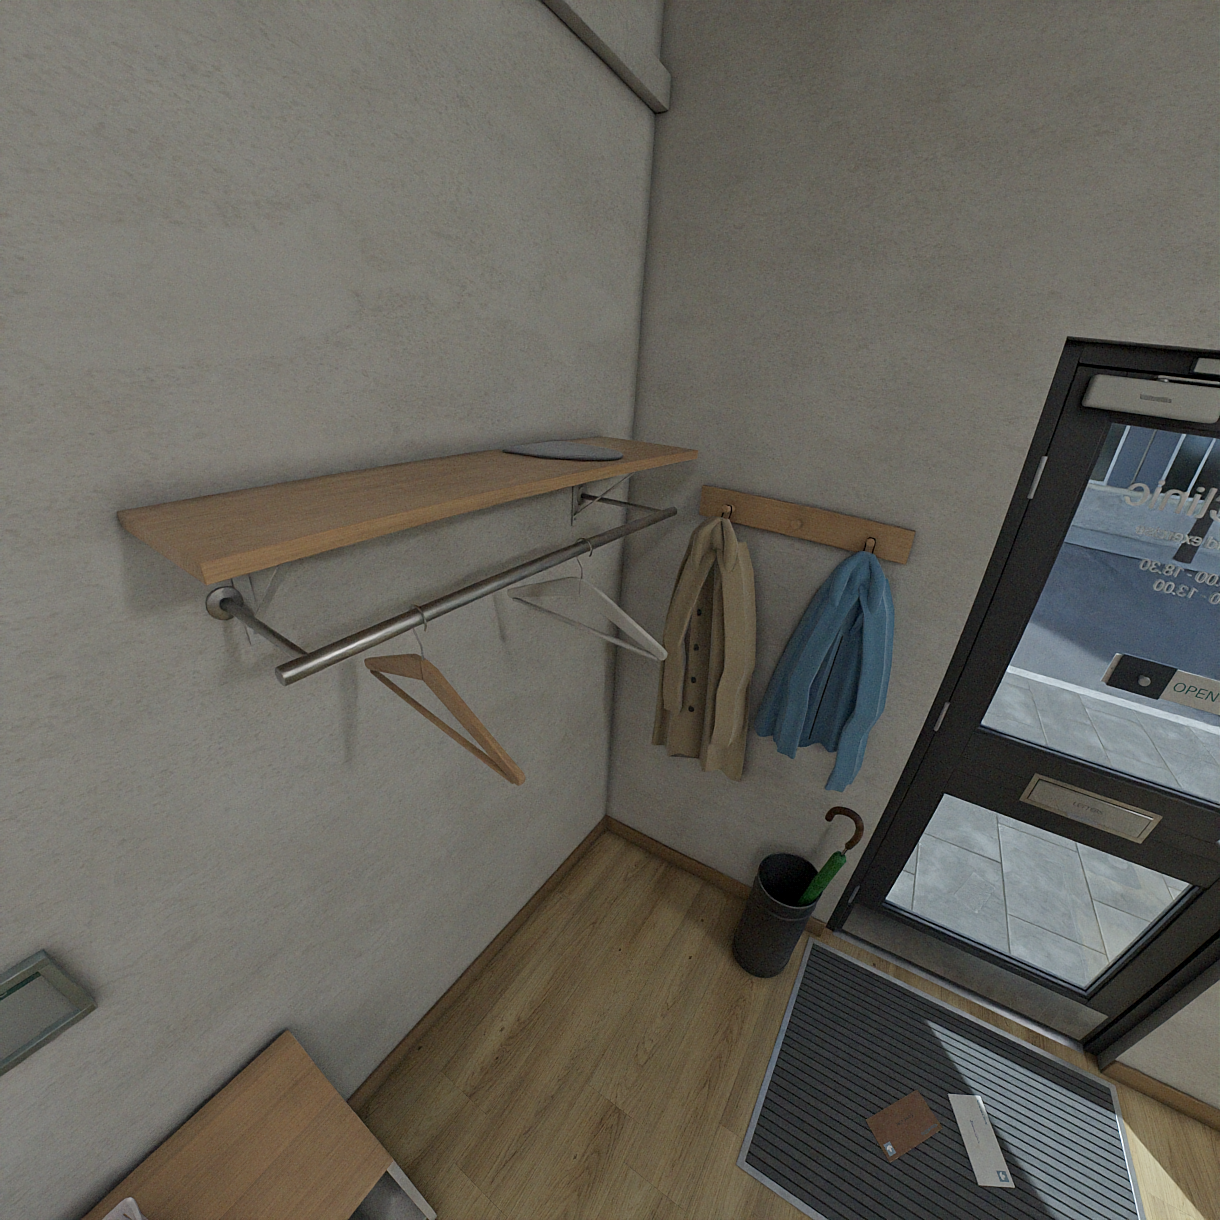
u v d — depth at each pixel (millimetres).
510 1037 1460
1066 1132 1249
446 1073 1349
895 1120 1287
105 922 621
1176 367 848
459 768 1264
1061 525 1058
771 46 962
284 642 575
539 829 1744
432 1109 1264
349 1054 1163
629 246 1222
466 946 1531
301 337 654
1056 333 905
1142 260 795
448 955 1452
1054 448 1015
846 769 1376
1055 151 802
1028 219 861
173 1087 762
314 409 705
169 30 432
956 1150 1221
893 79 882
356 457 790
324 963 1016
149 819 647
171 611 613
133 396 513
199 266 526
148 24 418
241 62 489
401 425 845
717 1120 1291
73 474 487
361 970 1127
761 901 1552
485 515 1097
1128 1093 1332
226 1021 830
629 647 1005
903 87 880
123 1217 627
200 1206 690
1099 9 702
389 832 1099
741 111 1042
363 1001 1161
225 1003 820
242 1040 870
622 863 2123
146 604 585
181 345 538
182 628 630
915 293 1011
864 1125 1279
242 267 564
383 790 1051
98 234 444
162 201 477
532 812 1665
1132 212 778
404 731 1063
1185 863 1129
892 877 1639
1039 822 1307
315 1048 1051
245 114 510
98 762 576
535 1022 1508
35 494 464
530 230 939
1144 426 918
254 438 644
